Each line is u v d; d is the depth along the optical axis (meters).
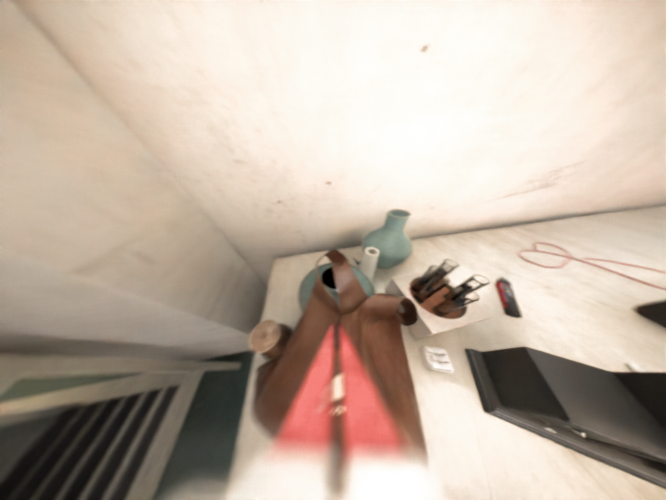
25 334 0.266
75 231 0.190
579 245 0.560
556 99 0.357
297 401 0.056
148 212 0.279
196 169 0.338
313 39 0.233
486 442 0.213
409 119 0.336
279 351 0.273
